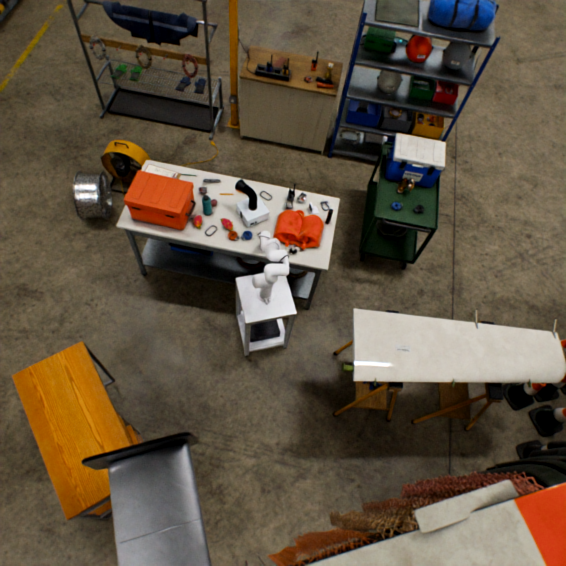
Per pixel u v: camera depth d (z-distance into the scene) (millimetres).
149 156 5441
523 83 6507
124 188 5198
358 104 5329
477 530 1220
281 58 4992
